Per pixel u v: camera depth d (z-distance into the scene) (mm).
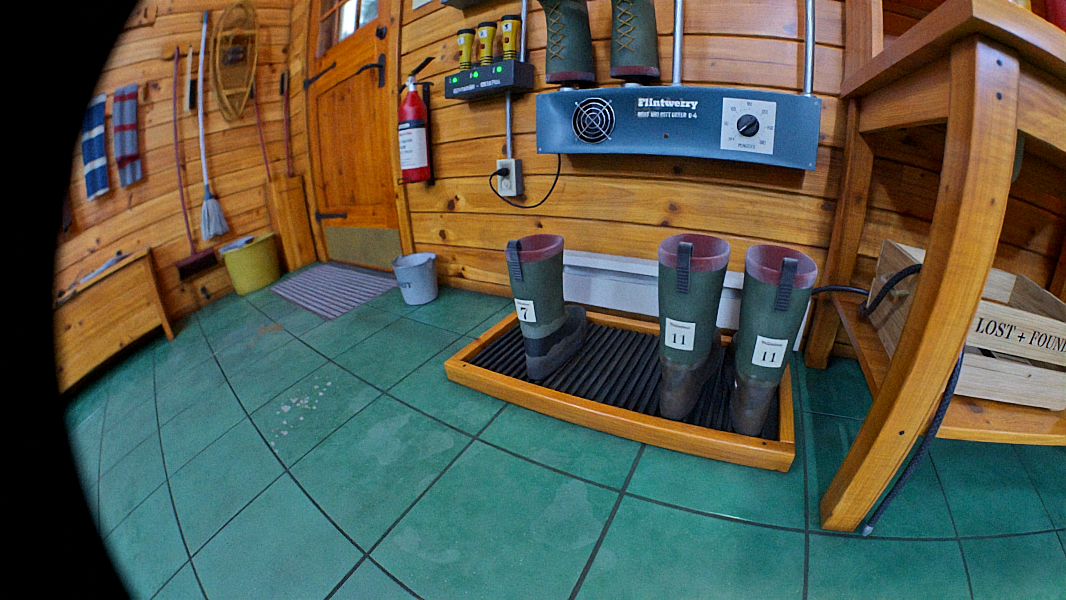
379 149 1183
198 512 266
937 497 461
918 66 311
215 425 469
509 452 611
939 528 401
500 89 863
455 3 781
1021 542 304
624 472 585
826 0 573
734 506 515
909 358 326
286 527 347
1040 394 309
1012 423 310
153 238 671
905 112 380
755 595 371
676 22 622
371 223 1372
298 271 1528
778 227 855
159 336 721
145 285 561
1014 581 248
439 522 451
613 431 661
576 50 693
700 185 879
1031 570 246
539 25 812
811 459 597
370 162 1243
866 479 391
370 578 332
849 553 407
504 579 385
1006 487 425
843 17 578
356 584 315
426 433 625
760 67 706
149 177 567
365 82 1085
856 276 829
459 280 1299
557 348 778
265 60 1037
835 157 735
